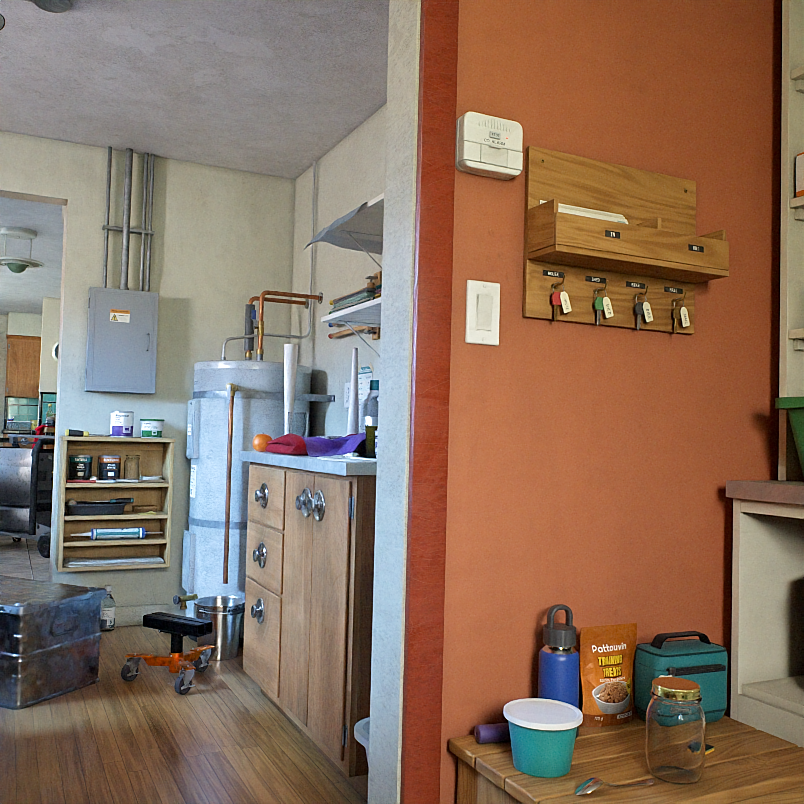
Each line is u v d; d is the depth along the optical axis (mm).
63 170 3941
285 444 2728
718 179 1739
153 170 4090
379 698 1457
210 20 2745
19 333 9950
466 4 1474
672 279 1647
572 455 1555
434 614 1401
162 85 3275
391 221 1492
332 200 3924
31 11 2715
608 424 1595
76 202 3964
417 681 1384
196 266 4211
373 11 2660
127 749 2463
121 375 3947
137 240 4085
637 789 1219
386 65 3047
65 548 3905
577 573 1555
